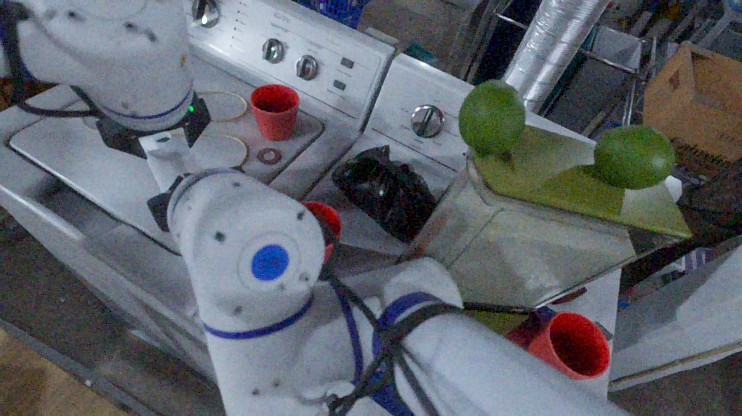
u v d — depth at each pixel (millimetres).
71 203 750
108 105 354
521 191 350
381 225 771
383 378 315
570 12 711
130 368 1359
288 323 310
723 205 855
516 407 191
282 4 925
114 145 495
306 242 291
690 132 947
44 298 1451
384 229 774
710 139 937
